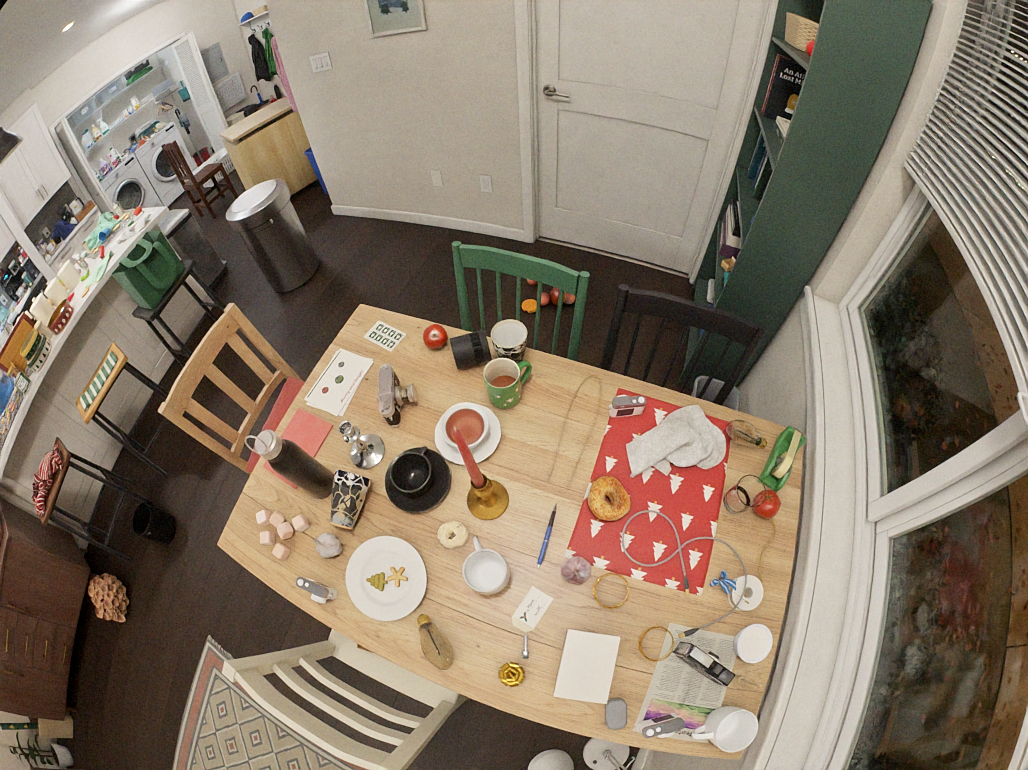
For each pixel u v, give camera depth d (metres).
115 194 2.446
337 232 2.530
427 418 0.928
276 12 1.224
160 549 1.391
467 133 1.828
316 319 2.103
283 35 1.373
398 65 1.530
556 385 0.967
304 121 1.949
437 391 0.965
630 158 1.742
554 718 0.600
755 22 0.932
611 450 0.880
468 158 1.970
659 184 1.807
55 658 0.676
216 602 1.299
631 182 1.859
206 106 2.895
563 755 0.827
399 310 2.106
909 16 0.298
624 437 0.895
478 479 0.678
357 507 0.778
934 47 0.301
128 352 1.628
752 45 1.026
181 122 2.961
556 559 0.764
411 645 0.674
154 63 2.272
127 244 1.277
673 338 1.976
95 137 1.958
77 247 1.996
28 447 0.930
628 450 0.876
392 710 0.709
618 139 1.675
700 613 0.693
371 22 1.299
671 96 1.388
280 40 1.404
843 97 0.587
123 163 2.378
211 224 2.858
